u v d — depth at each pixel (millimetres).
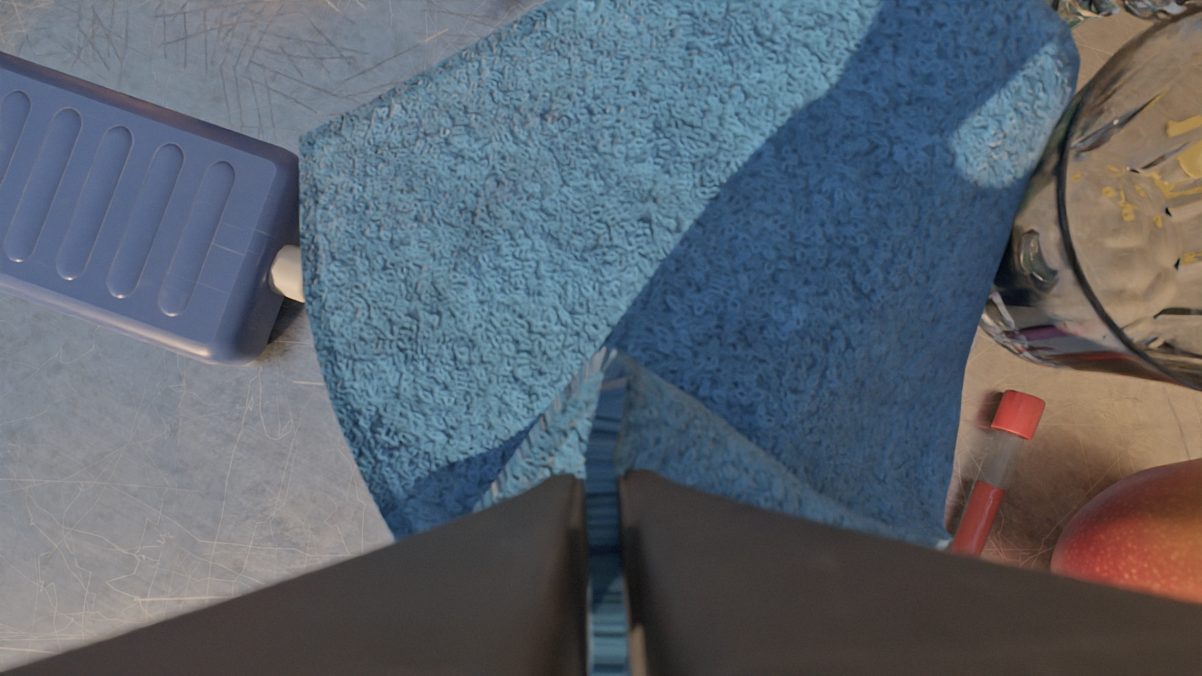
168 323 285
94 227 286
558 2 153
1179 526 237
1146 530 244
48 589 313
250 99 324
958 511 312
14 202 288
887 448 165
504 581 52
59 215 287
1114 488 269
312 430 316
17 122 289
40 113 289
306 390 317
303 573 57
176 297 284
